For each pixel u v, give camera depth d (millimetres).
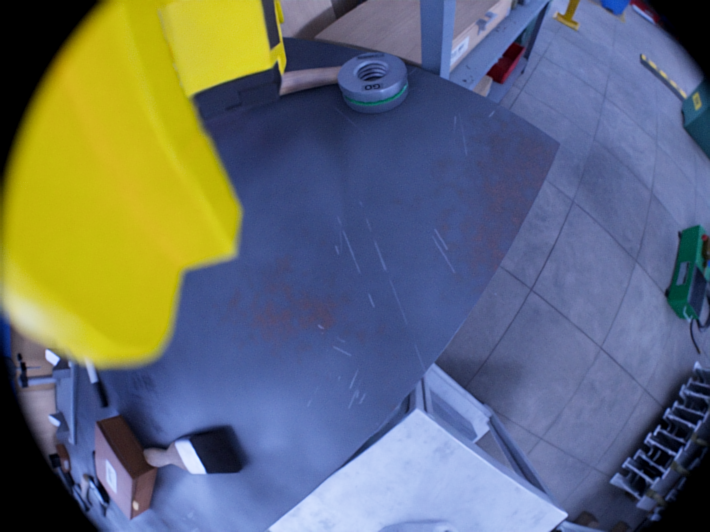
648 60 898
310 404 204
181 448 198
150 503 211
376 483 316
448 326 197
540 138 206
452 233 207
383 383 198
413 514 296
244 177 248
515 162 207
